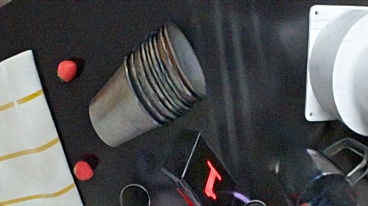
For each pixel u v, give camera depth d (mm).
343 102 337
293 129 423
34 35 390
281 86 410
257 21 390
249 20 390
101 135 358
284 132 424
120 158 430
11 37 390
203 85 368
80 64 400
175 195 444
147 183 439
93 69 401
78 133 421
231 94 411
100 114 351
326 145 430
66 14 385
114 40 393
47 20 386
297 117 420
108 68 401
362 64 307
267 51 399
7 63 378
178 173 436
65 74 378
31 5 381
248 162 433
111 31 391
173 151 428
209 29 392
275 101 414
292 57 401
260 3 385
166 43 317
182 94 327
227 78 406
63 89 407
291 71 405
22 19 385
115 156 429
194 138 424
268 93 411
